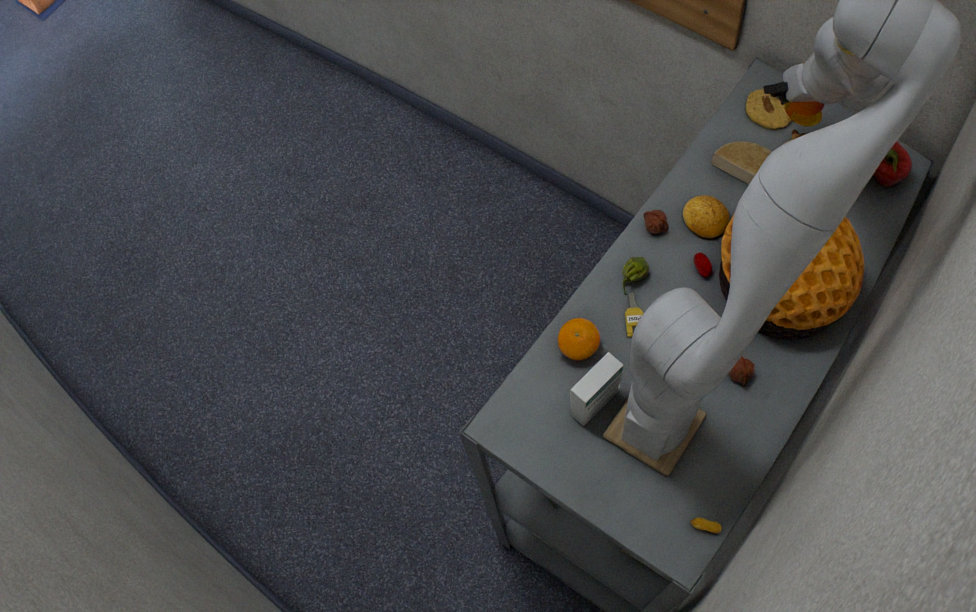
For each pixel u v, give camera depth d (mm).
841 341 1170
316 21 2557
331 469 2055
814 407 1343
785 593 500
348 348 2207
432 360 2170
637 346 876
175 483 2067
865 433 602
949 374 405
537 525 1485
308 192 2458
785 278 731
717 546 1053
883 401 605
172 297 2333
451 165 2455
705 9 1447
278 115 2617
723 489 1089
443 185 2424
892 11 540
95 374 2238
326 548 1961
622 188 2183
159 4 2987
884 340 853
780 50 1421
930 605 217
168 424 2148
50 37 3010
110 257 2424
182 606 1108
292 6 2577
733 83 1584
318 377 2175
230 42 2815
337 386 2159
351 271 2316
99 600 802
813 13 1292
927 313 623
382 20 2293
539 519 1489
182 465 2089
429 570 1917
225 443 2110
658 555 1056
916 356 562
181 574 1317
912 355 585
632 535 1073
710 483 1094
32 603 610
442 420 2091
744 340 797
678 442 1081
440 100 2457
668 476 1105
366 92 2625
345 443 2084
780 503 914
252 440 2108
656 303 852
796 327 1122
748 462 1102
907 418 462
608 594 1759
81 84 2824
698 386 834
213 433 2125
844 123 649
